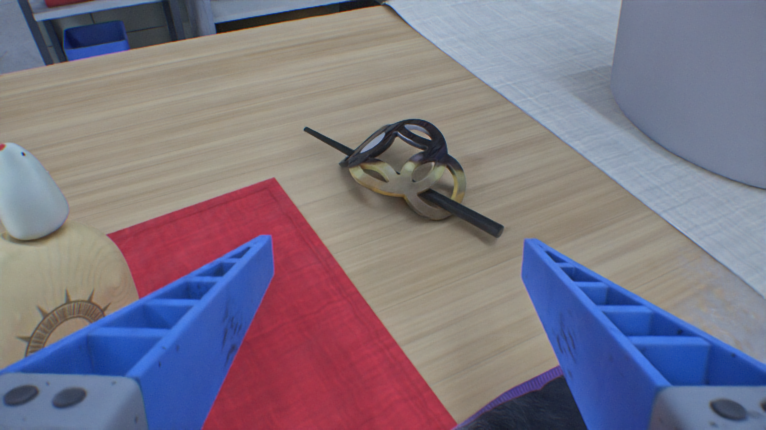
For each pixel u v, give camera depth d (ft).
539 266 0.477
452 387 0.727
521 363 0.756
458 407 0.704
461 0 1.790
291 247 0.917
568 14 1.754
